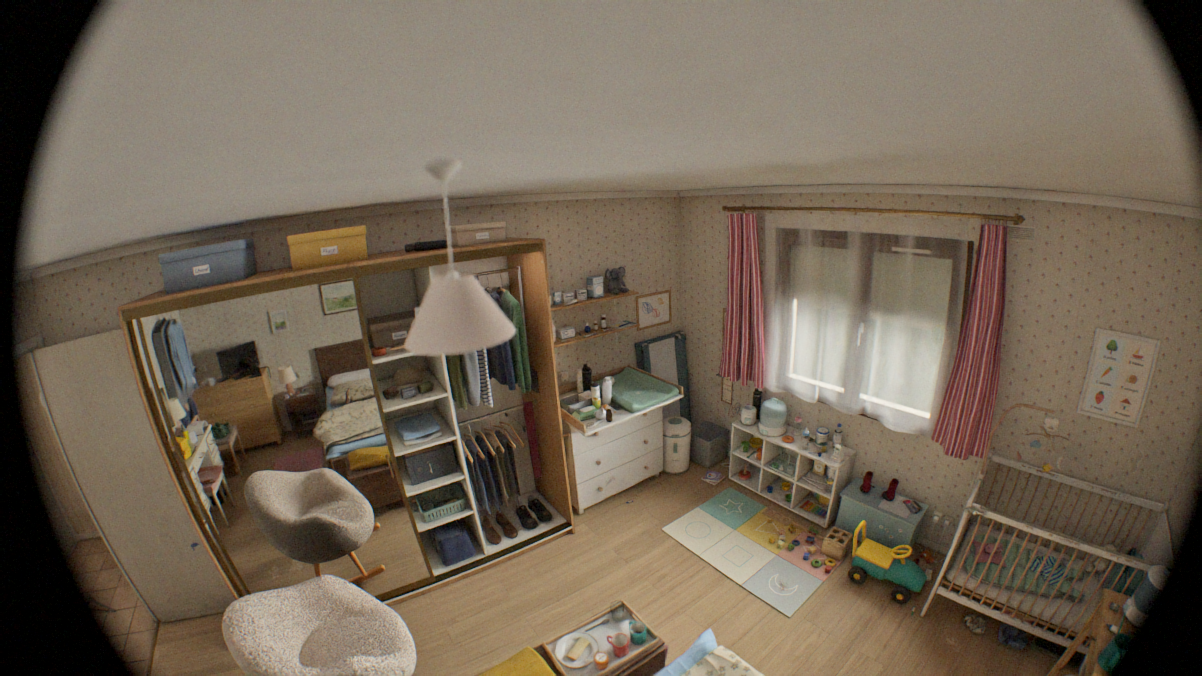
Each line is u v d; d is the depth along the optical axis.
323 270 1.837
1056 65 0.247
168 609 1.601
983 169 1.141
